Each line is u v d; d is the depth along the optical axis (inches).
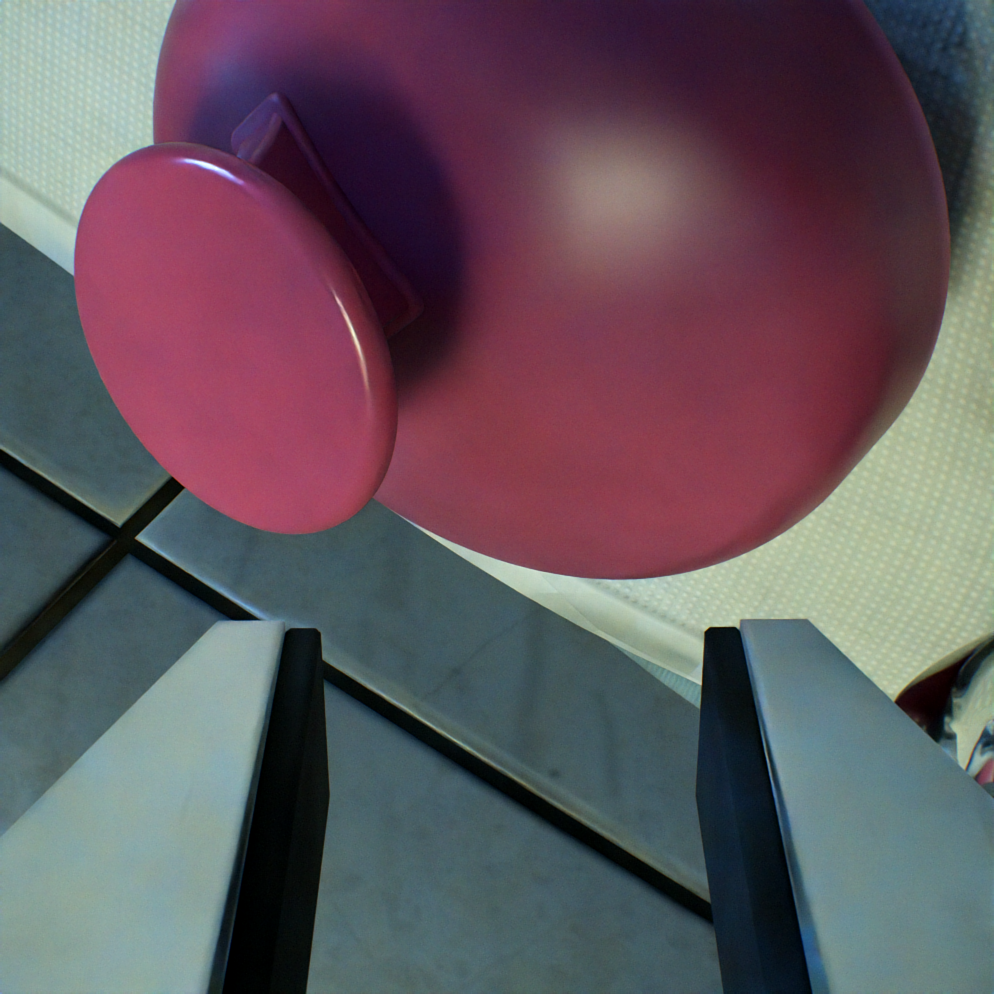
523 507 7.88
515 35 6.66
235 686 4.16
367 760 12.30
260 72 7.26
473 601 13.33
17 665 12.10
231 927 3.50
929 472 9.04
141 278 6.89
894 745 3.91
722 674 4.26
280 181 7.10
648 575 8.19
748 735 4.05
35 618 12.37
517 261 6.99
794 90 6.62
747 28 6.58
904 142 6.97
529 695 12.94
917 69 7.93
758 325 6.93
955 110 7.95
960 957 3.24
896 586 9.51
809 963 3.40
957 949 3.27
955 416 8.80
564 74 6.64
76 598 12.57
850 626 9.81
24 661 12.13
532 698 12.93
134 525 13.07
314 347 6.52
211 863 3.53
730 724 4.09
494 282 7.07
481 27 6.69
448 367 7.40
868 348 7.07
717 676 4.26
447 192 6.97
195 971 3.23
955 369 8.66
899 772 3.81
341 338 6.44
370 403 6.52
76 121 10.38
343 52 6.98
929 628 9.56
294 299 6.47
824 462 7.41
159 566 12.91
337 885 11.68
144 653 12.39
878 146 6.86
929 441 8.95
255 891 3.60
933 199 7.15
